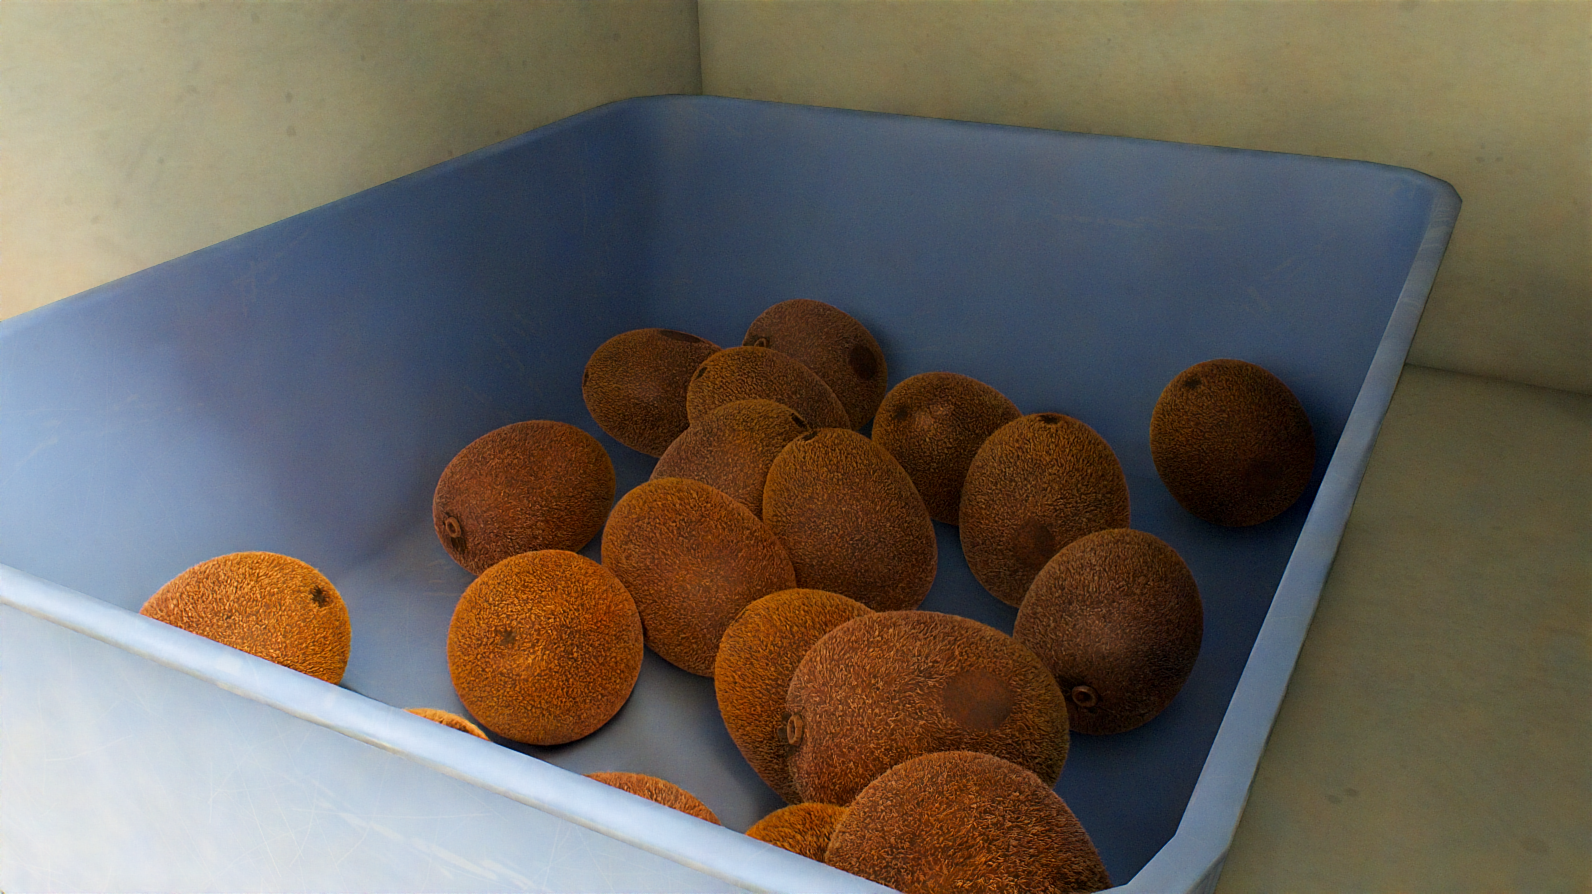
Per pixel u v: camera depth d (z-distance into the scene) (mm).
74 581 396
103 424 398
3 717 295
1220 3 629
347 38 563
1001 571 446
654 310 631
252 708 239
